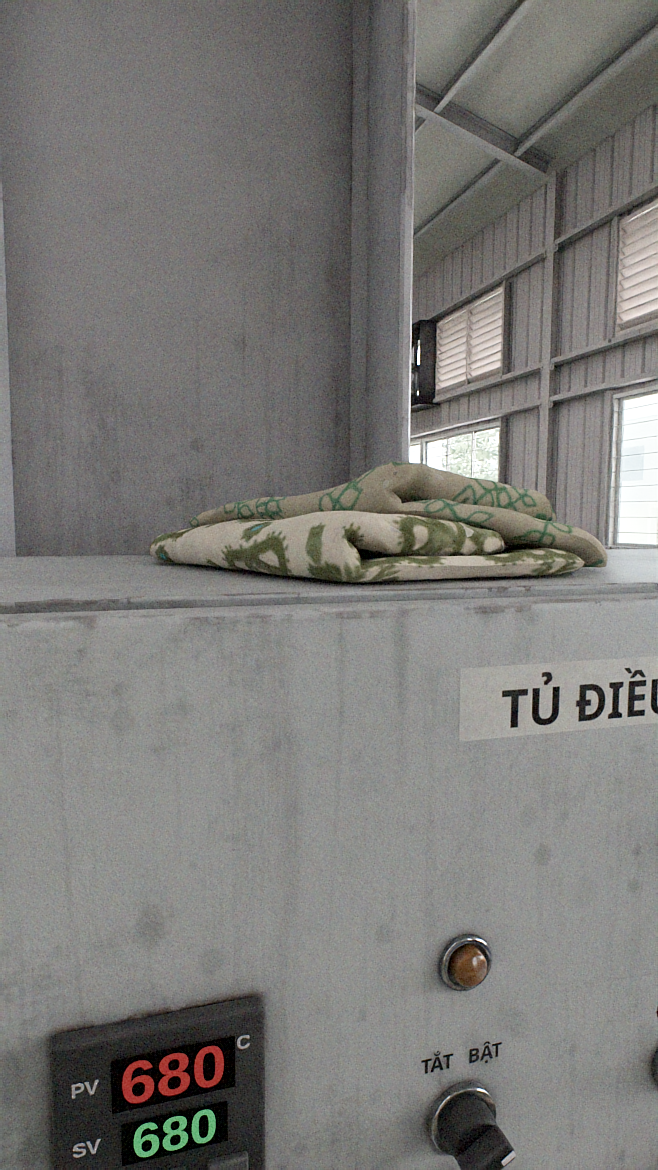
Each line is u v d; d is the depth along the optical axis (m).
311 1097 0.294
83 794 0.257
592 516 9.028
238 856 0.276
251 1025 0.274
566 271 9.398
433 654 0.292
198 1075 0.269
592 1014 0.332
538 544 0.391
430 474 0.373
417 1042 0.306
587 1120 0.337
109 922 0.264
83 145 0.637
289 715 0.276
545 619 0.305
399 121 0.628
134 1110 0.264
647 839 0.332
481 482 0.388
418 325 13.017
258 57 0.673
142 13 0.641
